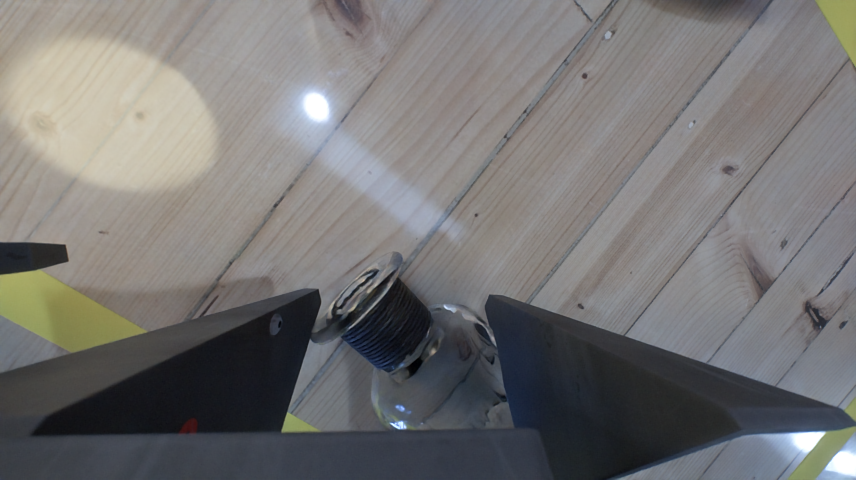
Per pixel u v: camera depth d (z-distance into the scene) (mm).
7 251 56
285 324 88
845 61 183
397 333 107
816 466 235
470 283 164
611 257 176
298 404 158
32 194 125
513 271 167
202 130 132
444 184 153
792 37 174
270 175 139
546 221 166
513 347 101
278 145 138
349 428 165
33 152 123
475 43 146
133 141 128
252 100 134
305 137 139
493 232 162
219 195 137
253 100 134
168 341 50
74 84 122
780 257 198
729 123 176
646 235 178
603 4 153
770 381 213
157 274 138
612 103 162
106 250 133
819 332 214
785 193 190
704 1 162
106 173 129
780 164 186
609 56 158
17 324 131
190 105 130
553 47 152
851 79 186
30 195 125
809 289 206
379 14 137
